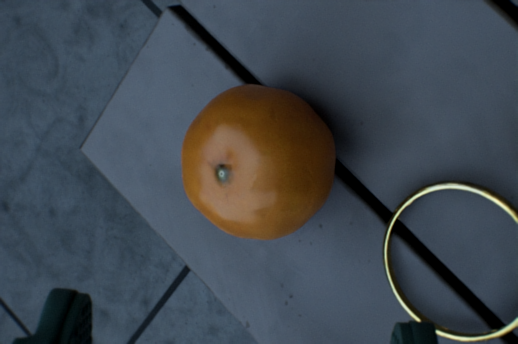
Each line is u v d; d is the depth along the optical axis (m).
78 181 1.467
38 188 1.512
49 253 1.533
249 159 0.338
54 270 1.536
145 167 0.428
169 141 0.418
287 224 0.353
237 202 0.344
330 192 0.364
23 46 1.461
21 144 1.509
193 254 0.426
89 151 0.443
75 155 1.458
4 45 1.480
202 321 1.409
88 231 1.480
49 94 1.456
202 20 0.395
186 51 0.403
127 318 1.480
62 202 1.493
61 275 1.530
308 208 0.352
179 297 1.420
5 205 1.558
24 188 1.528
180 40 0.403
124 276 1.464
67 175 1.475
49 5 1.417
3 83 1.499
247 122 0.341
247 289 0.415
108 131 0.434
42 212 1.520
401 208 0.363
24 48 1.461
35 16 1.435
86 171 1.454
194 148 0.351
